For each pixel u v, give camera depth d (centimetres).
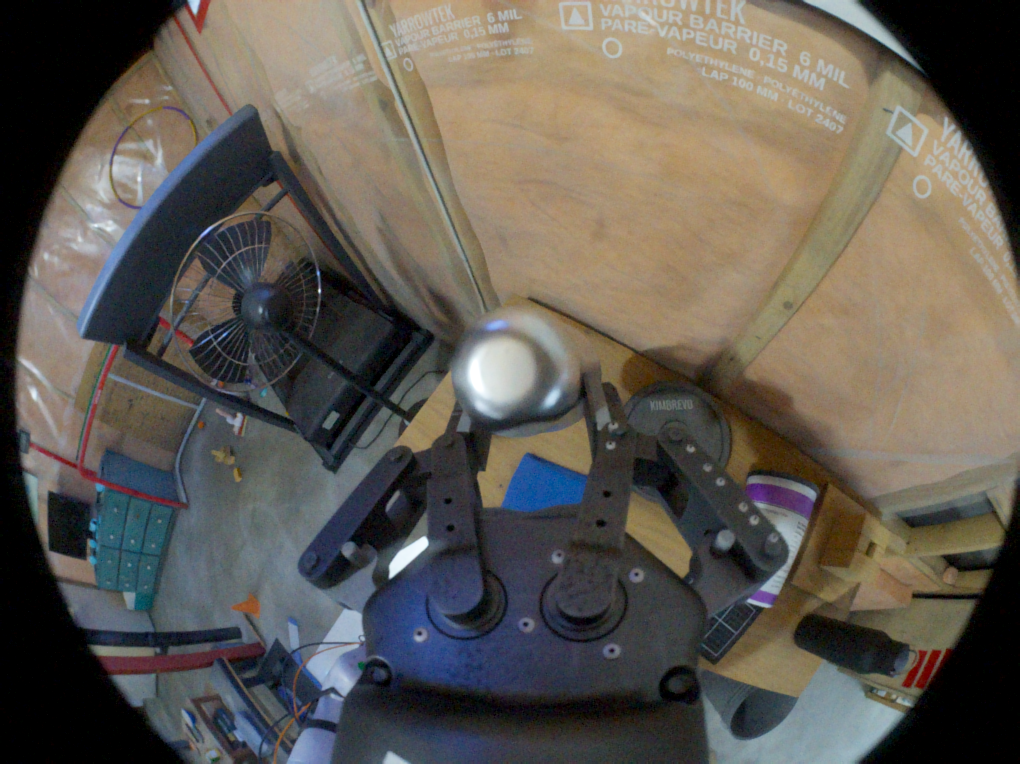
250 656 85.5
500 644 5.1
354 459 140.7
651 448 9.9
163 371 56.1
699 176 24.6
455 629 5.4
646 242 37.9
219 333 44.8
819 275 22.8
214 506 141.2
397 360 152.2
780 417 45.7
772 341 37.8
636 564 6.3
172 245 45.2
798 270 24.7
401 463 10.1
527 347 9.1
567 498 47.9
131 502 94.9
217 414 172.7
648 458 9.5
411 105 35.4
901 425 23.6
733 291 34.4
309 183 84.7
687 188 27.1
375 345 136.0
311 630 105.2
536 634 5.2
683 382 49.4
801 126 12.8
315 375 132.7
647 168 28.2
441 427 56.5
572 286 57.6
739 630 33.2
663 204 31.4
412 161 51.0
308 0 14.7
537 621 5.5
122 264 28.8
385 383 148.4
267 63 29.8
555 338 9.2
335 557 7.0
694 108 18.5
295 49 25.5
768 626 32.0
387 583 6.5
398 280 117.1
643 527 44.5
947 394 13.8
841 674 49.2
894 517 40.0
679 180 26.9
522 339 9.1
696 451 8.7
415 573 6.7
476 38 21.5
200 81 37.8
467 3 16.8
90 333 24.4
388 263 107.7
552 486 49.0
